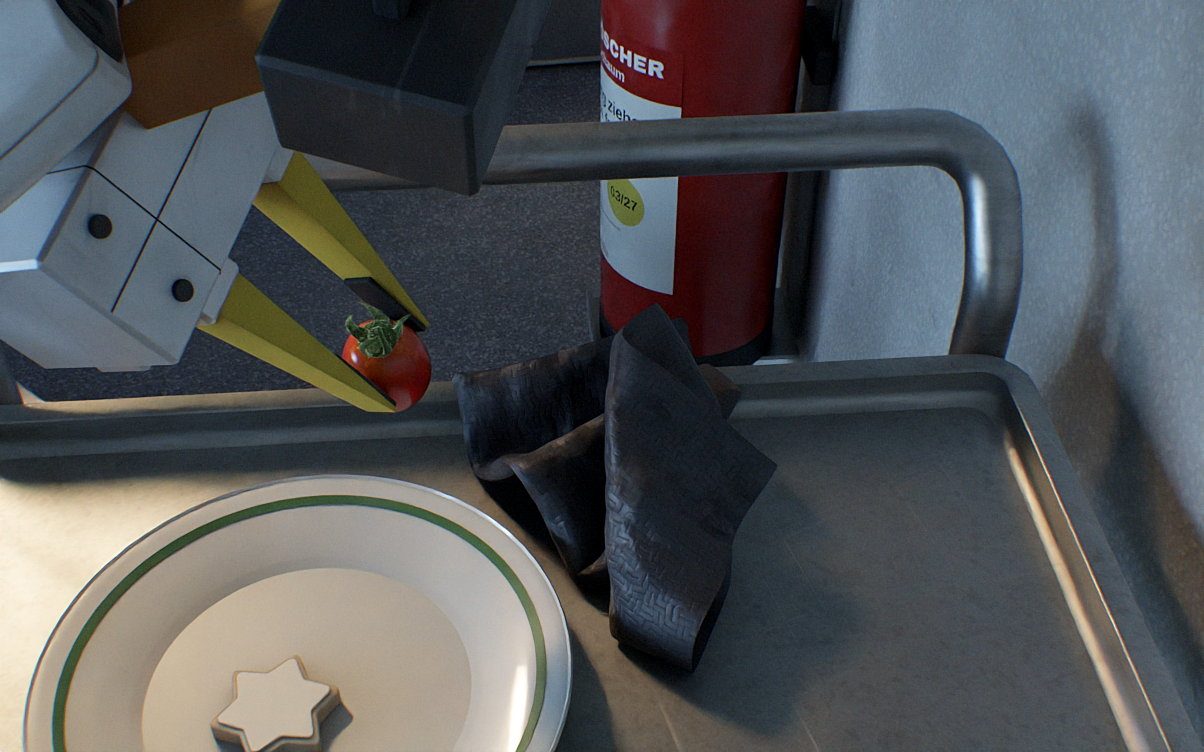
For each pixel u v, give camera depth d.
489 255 2.105
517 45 0.302
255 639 0.522
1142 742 0.489
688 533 0.510
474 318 1.995
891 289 0.987
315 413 0.603
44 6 0.288
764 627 0.530
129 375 1.910
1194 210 0.547
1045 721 0.499
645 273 1.194
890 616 0.534
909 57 0.914
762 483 0.532
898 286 0.969
